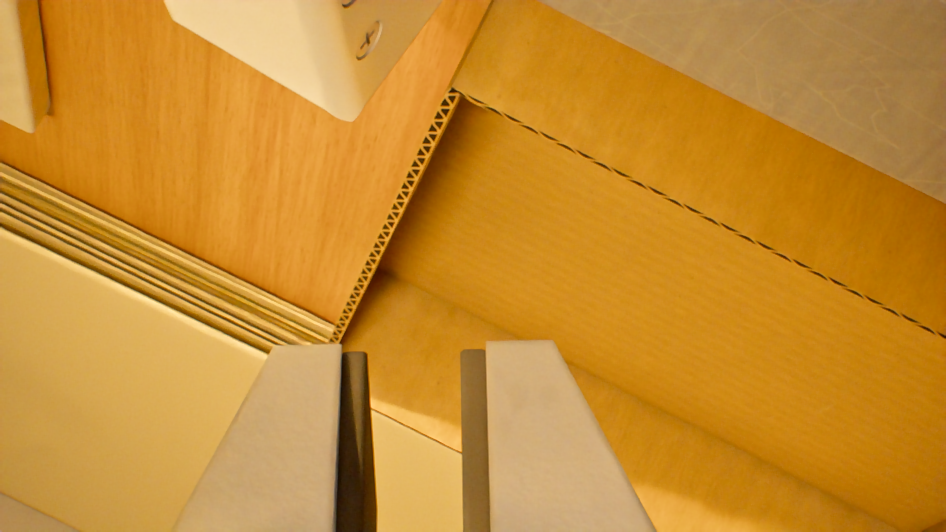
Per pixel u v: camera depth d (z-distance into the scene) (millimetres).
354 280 728
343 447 177
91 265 776
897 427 626
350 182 651
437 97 571
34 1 624
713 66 347
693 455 697
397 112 590
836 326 581
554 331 677
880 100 334
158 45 621
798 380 627
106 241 781
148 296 780
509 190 595
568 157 559
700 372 655
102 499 1131
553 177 574
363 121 606
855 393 617
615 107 455
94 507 1161
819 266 453
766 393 647
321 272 735
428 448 784
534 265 636
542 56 455
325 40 243
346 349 688
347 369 182
